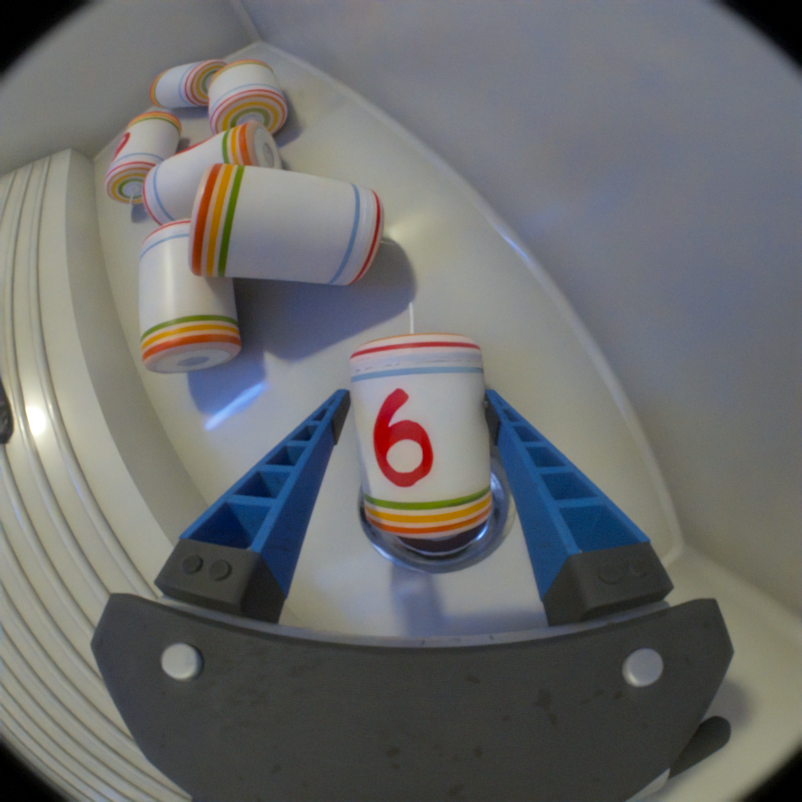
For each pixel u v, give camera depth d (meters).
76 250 0.143
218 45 0.133
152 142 0.128
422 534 0.111
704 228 0.053
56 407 0.113
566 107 0.060
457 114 0.106
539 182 0.104
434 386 0.109
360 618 0.174
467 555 0.166
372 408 0.115
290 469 0.077
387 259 0.162
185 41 0.102
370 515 0.124
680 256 0.069
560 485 0.076
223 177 0.086
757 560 0.080
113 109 0.131
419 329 0.163
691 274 0.069
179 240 0.120
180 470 0.171
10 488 0.082
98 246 0.172
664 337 0.100
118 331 0.171
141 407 0.166
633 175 0.063
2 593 0.054
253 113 0.130
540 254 0.146
